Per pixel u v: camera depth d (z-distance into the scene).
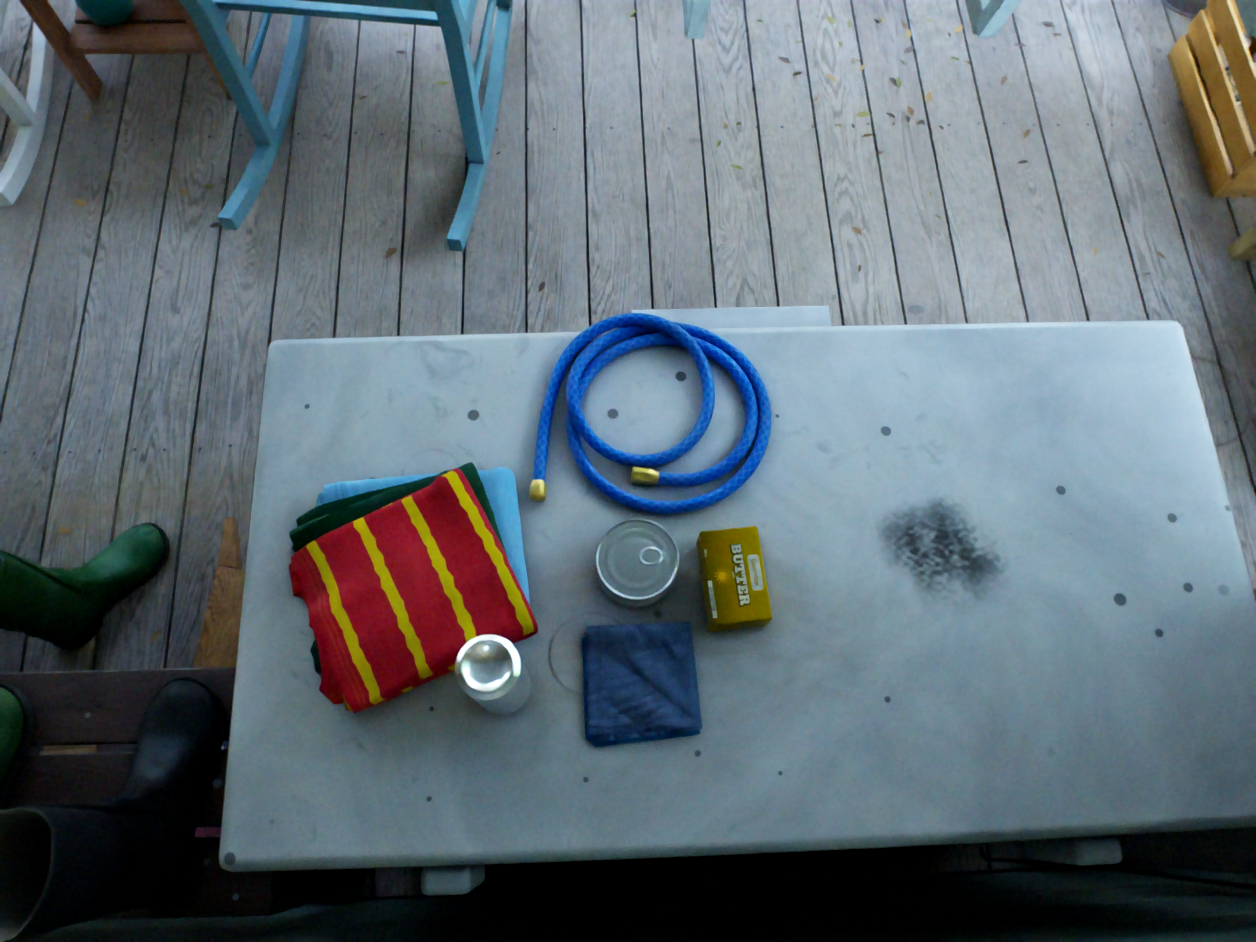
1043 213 2.156
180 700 1.210
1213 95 2.159
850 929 1.059
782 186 2.167
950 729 0.916
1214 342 2.051
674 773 0.898
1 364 1.977
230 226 1.992
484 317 2.035
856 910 1.234
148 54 2.270
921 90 2.284
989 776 0.902
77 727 1.247
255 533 0.972
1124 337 1.070
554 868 1.660
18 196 2.123
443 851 0.870
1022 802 0.894
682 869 1.664
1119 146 2.228
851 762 0.904
